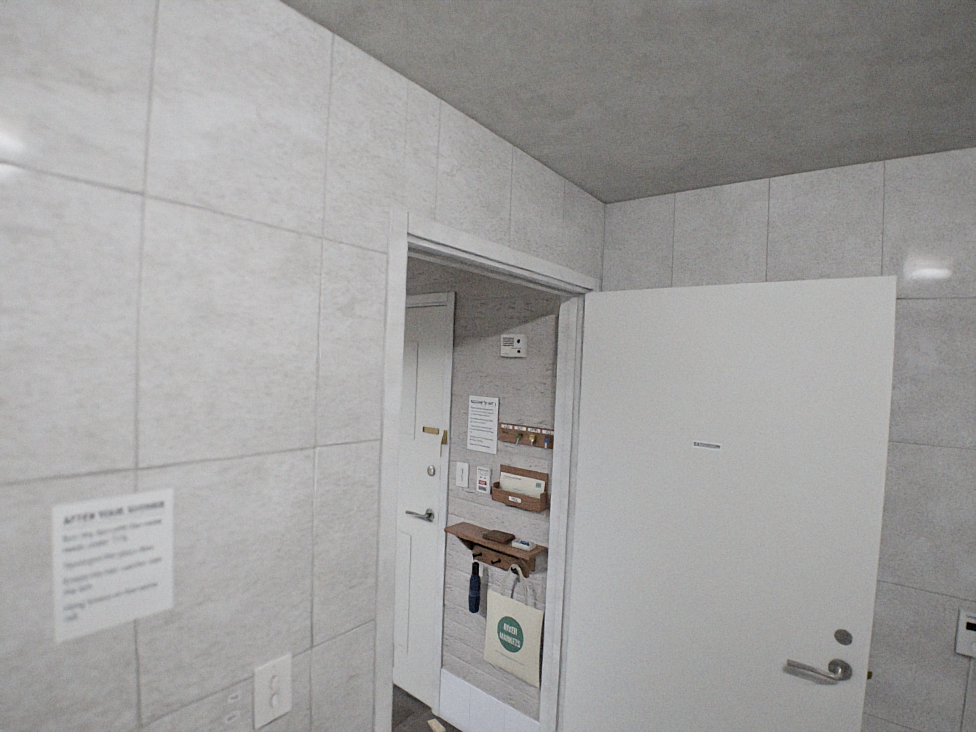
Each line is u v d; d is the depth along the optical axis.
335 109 0.932
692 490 1.505
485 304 2.233
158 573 0.725
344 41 0.938
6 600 0.585
